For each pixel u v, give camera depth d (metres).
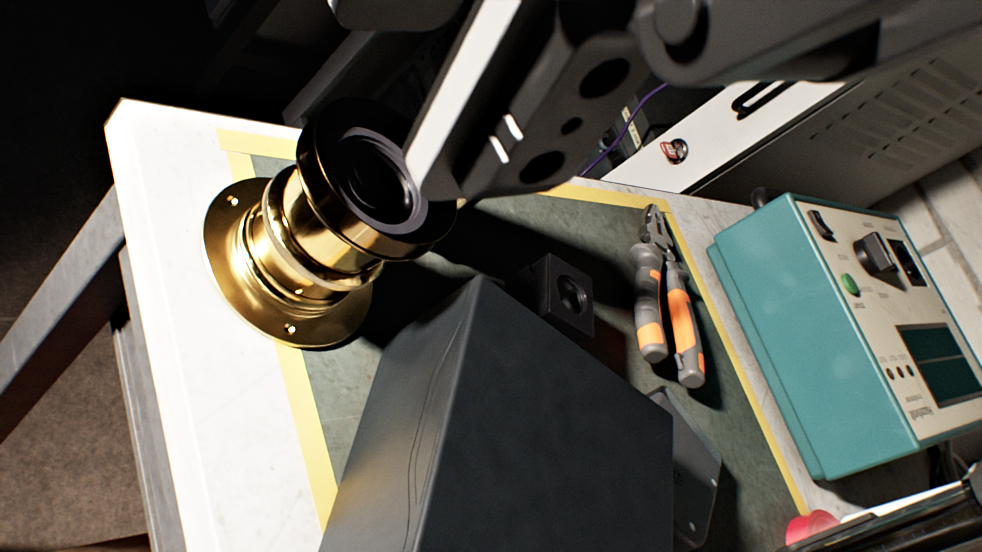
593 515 0.399
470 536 0.344
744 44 0.067
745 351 0.770
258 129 0.500
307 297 0.440
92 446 1.201
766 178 1.050
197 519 0.376
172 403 0.396
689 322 0.676
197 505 0.377
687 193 1.016
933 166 1.232
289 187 0.415
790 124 0.922
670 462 0.459
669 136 1.016
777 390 0.744
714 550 0.596
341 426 0.437
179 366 0.394
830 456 0.706
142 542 1.016
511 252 0.606
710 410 0.682
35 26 1.478
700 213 0.848
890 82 0.899
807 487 0.726
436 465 0.351
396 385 0.431
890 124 1.016
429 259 0.544
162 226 0.424
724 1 0.068
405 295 0.514
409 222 0.414
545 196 0.672
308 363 0.442
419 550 0.325
